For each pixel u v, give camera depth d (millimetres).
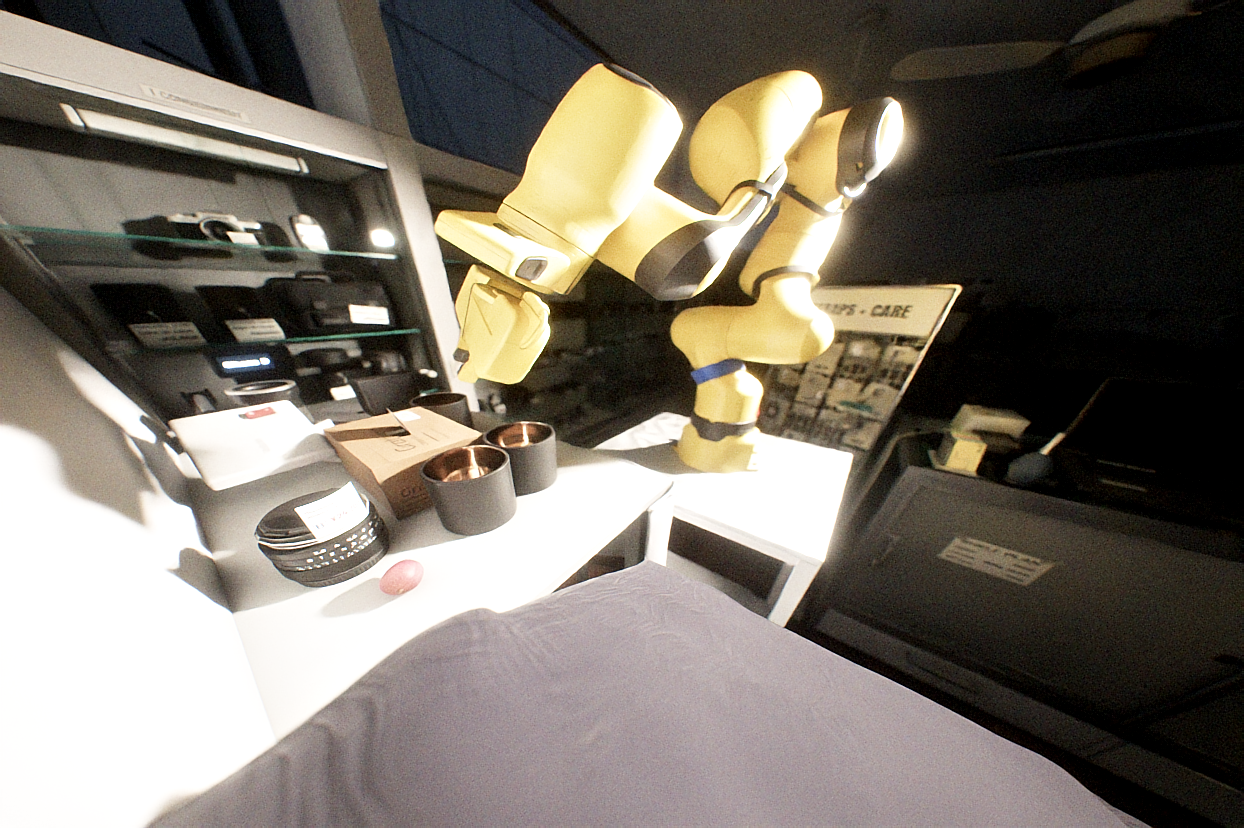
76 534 179
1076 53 1183
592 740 107
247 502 396
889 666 1029
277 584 284
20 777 88
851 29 1262
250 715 183
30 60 451
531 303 261
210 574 280
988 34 1283
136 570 199
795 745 141
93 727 112
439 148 3664
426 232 885
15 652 110
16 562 136
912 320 861
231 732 162
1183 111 1812
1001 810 144
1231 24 1232
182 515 331
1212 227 2636
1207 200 2600
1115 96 1678
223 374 598
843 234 3923
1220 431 655
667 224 290
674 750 112
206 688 171
